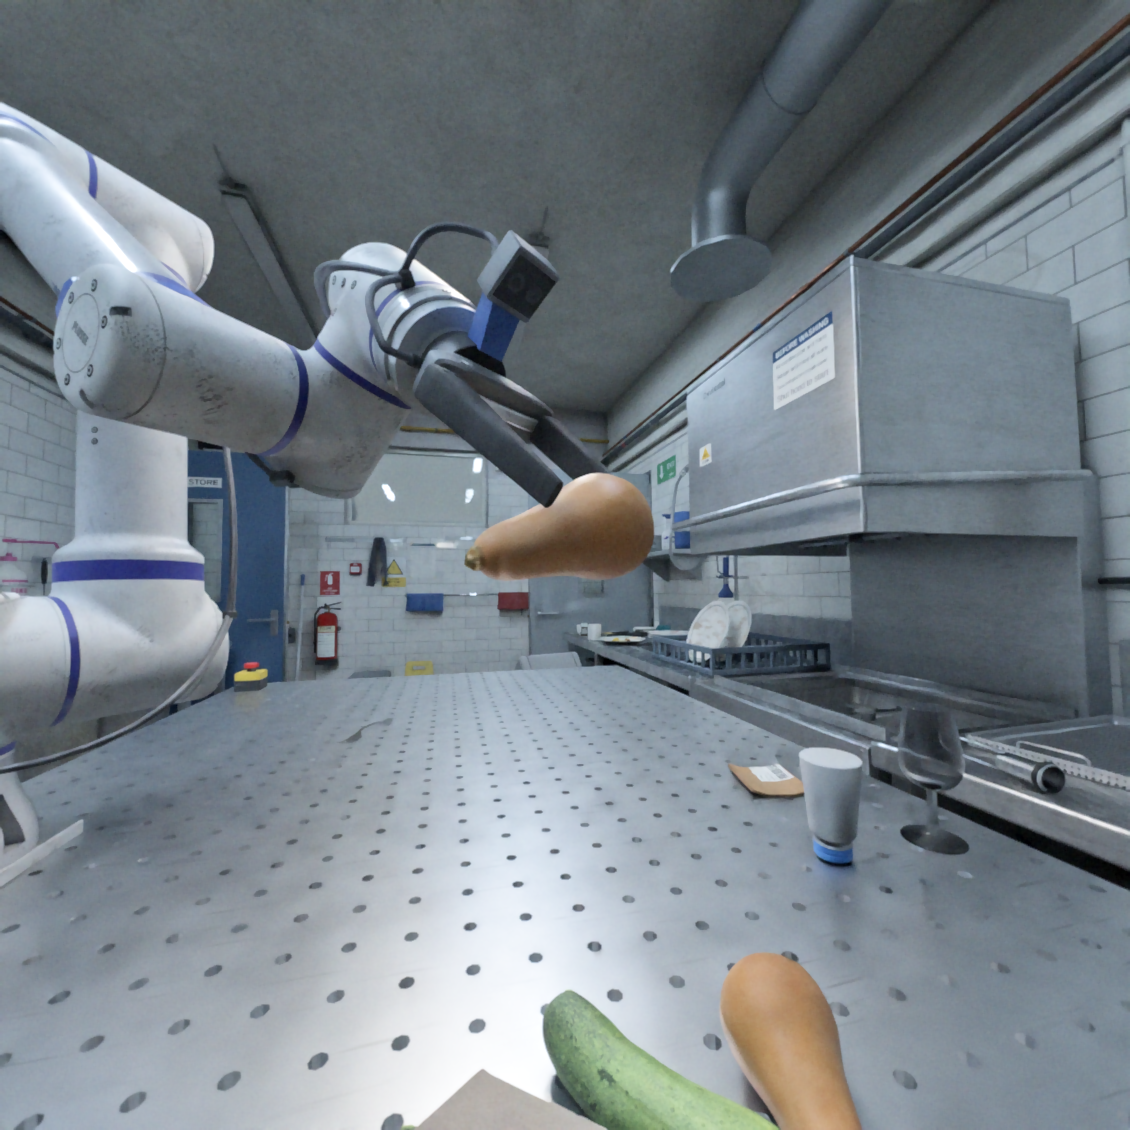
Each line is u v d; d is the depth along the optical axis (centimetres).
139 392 32.1
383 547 414.9
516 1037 32.8
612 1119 25.3
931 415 105.2
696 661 184.0
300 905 46.9
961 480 100.7
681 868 52.4
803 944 41.1
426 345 37.8
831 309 107.3
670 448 343.6
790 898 47.2
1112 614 117.1
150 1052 32.0
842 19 126.3
